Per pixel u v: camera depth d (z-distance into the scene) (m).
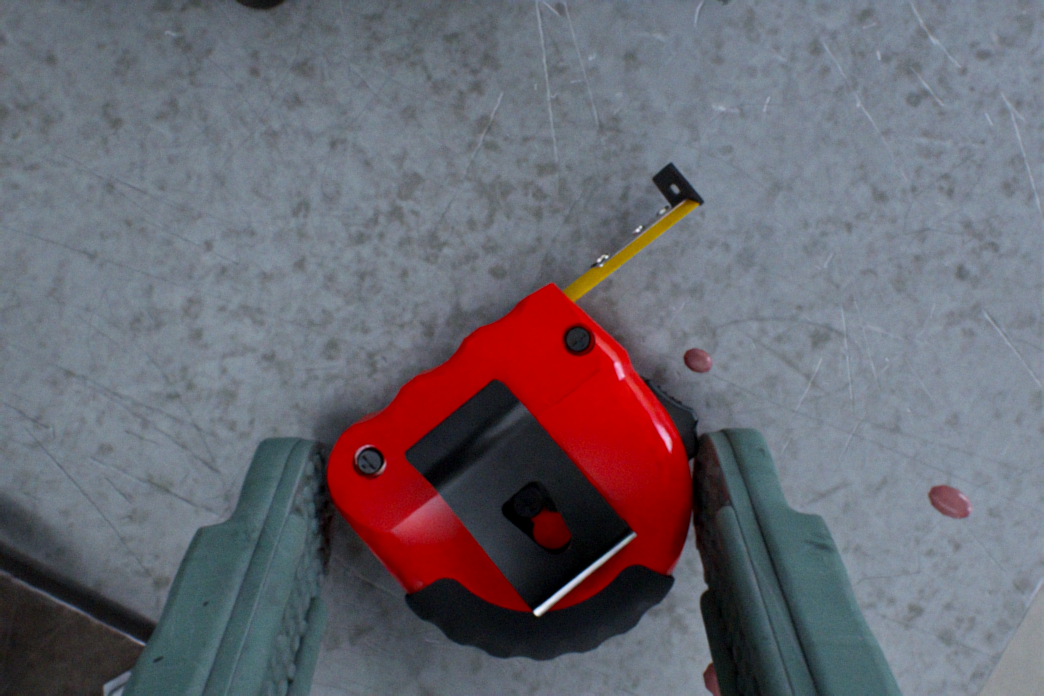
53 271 0.168
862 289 0.175
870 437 0.176
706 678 0.177
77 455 0.170
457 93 0.169
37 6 0.165
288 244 0.169
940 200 0.175
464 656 0.175
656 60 0.171
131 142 0.167
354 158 0.169
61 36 0.166
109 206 0.168
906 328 0.176
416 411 0.145
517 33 0.169
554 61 0.170
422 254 0.171
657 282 0.173
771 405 0.175
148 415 0.170
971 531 0.178
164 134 0.167
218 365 0.170
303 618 0.137
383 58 0.168
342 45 0.168
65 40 0.166
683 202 0.152
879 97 0.173
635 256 0.172
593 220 0.172
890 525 0.177
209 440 0.171
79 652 0.165
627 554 0.144
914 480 0.177
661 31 0.171
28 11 0.165
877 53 0.173
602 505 0.138
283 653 0.126
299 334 0.170
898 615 0.178
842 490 0.177
